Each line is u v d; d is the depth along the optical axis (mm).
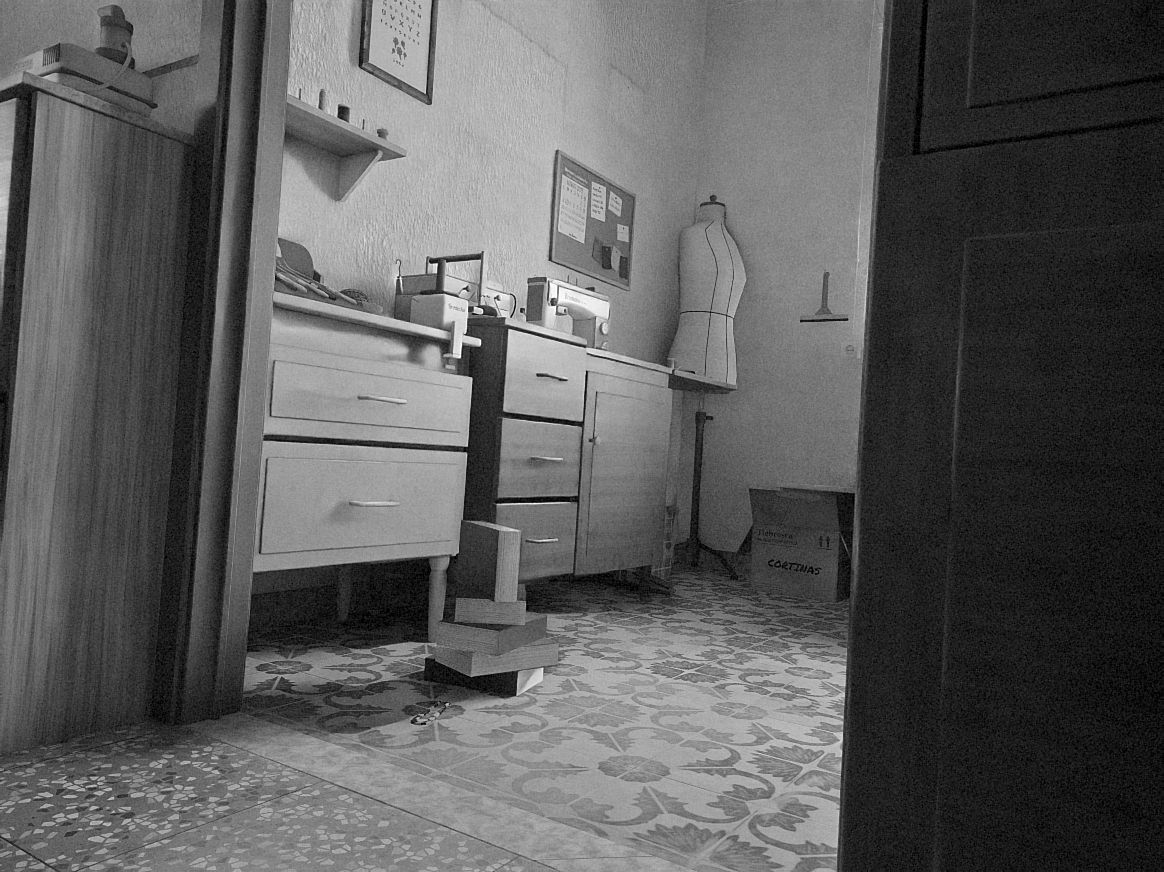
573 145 3099
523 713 1513
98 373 1279
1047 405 440
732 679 1846
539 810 1111
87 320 1263
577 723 1476
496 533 1589
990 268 458
